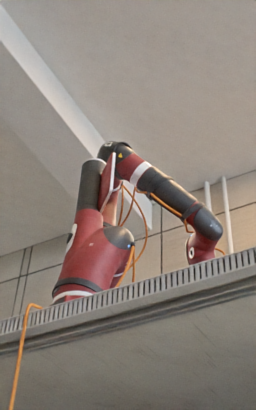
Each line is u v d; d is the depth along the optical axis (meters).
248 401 1.554
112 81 3.193
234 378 1.445
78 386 1.506
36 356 1.385
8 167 3.715
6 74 2.889
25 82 2.924
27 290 4.011
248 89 3.202
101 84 3.210
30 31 2.963
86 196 1.630
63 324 1.223
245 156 3.583
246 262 1.059
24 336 1.179
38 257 4.187
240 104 3.283
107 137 3.503
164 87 3.213
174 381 1.465
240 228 3.411
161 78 3.168
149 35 2.966
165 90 3.228
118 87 3.223
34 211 4.029
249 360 1.369
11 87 2.950
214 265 1.093
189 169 3.682
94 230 1.545
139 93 3.250
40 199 3.935
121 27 2.935
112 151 1.824
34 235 4.228
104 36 2.978
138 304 1.154
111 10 2.862
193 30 2.935
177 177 3.739
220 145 3.522
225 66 3.093
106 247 1.470
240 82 3.168
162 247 3.632
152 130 3.451
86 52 3.055
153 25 2.921
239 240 3.356
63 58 3.086
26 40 2.988
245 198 3.547
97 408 1.616
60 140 3.216
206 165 3.651
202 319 1.230
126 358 1.375
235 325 1.246
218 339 1.294
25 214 4.056
